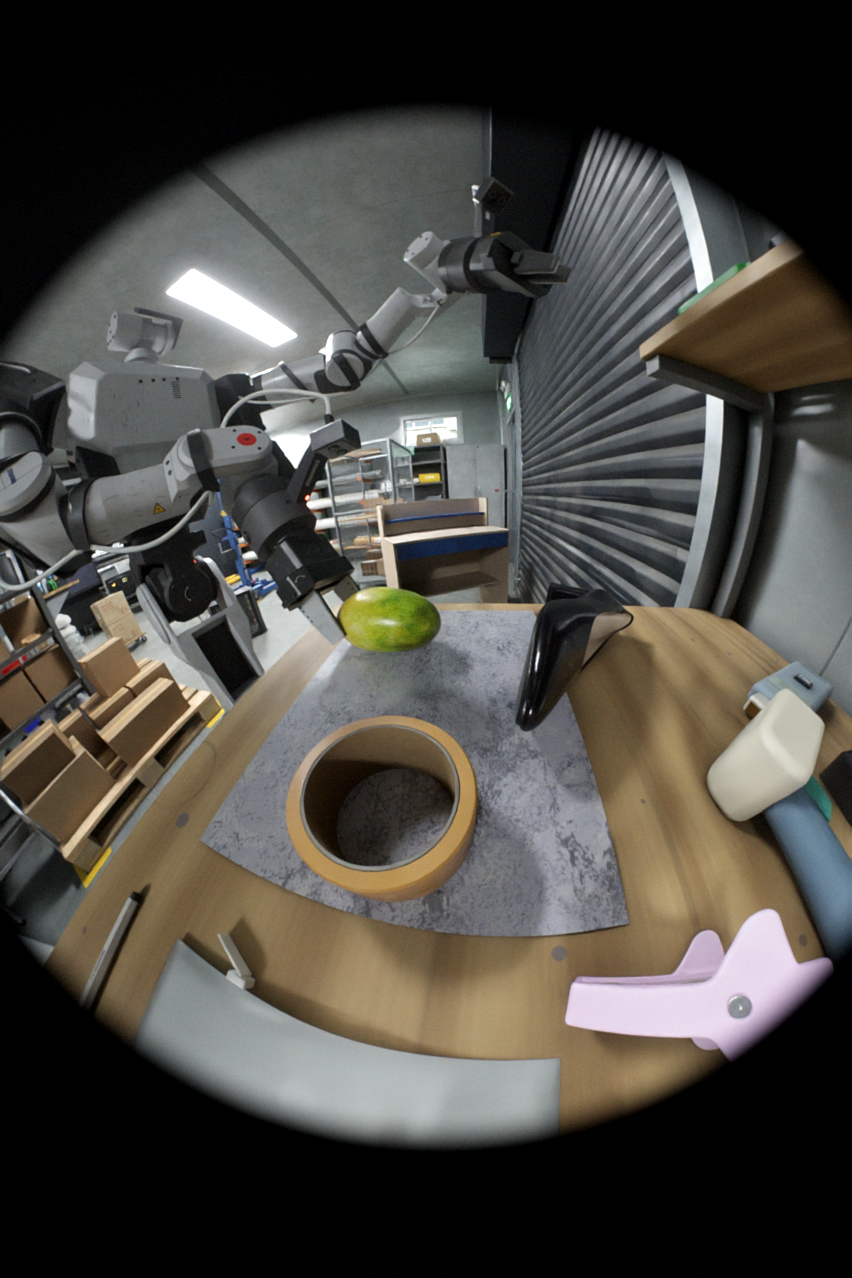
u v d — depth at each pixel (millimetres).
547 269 124
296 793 103
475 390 3208
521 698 146
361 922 80
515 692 226
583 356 621
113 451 161
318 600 252
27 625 482
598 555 819
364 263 754
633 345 358
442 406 3410
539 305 808
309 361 341
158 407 191
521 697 146
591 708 199
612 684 221
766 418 145
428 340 1837
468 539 1715
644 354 175
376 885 69
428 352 2085
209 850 97
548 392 1065
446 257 164
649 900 69
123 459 180
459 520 2066
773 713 80
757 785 70
